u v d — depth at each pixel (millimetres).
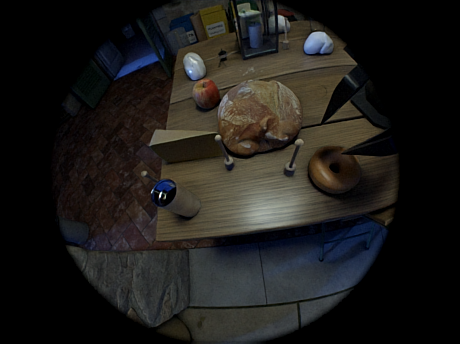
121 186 1404
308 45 435
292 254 869
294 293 777
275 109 293
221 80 500
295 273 821
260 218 290
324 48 424
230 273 902
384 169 266
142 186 1342
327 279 763
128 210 1269
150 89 2035
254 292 828
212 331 772
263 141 321
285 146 342
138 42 3335
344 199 267
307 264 826
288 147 339
